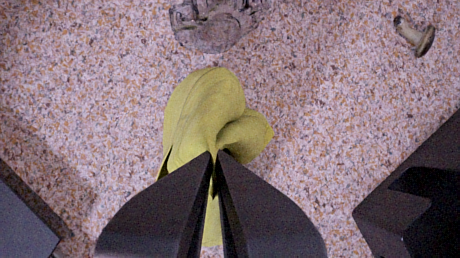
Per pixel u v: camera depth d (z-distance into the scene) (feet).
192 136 0.516
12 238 1.159
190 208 0.282
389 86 1.450
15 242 1.159
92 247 1.321
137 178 1.351
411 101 1.452
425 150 1.367
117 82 1.370
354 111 1.431
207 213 0.620
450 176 1.373
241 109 0.954
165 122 1.086
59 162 1.333
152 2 1.401
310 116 1.417
